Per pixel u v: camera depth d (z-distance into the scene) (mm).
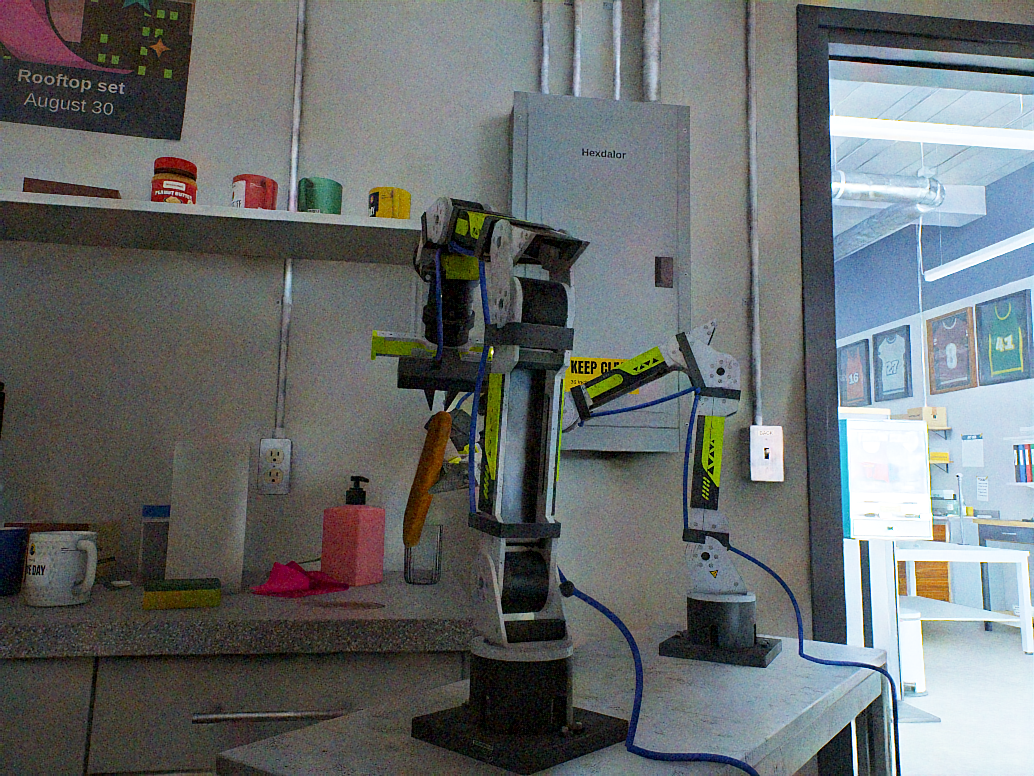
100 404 1577
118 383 1587
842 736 1704
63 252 1604
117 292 1609
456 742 693
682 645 1112
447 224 944
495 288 780
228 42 1705
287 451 1568
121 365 1592
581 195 1652
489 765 662
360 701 1047
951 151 7000
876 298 9419
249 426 1612
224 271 1643
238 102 1692
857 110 6277
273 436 1594
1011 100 6106
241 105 1692
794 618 1721
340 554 1362
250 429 1611
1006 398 7383
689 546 1142
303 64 1722
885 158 7156
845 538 4168
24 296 1583
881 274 9342
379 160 1719
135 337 1602
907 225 8904
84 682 1005
